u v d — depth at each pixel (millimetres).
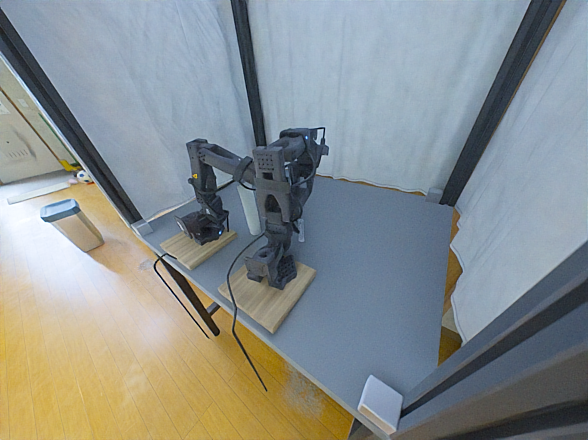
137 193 622
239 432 784
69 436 812
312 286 404
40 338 1165
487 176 435
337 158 782
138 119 568
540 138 277
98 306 1316
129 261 1658
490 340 111
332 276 421
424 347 300
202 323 1164
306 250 493
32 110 3627
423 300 362
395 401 227
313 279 419
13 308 1355
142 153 602
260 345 1041
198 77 667
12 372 1026
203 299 1299
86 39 451
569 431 84
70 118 435
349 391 264
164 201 700
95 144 510
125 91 529
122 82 519
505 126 439
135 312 1258
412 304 357
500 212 328
